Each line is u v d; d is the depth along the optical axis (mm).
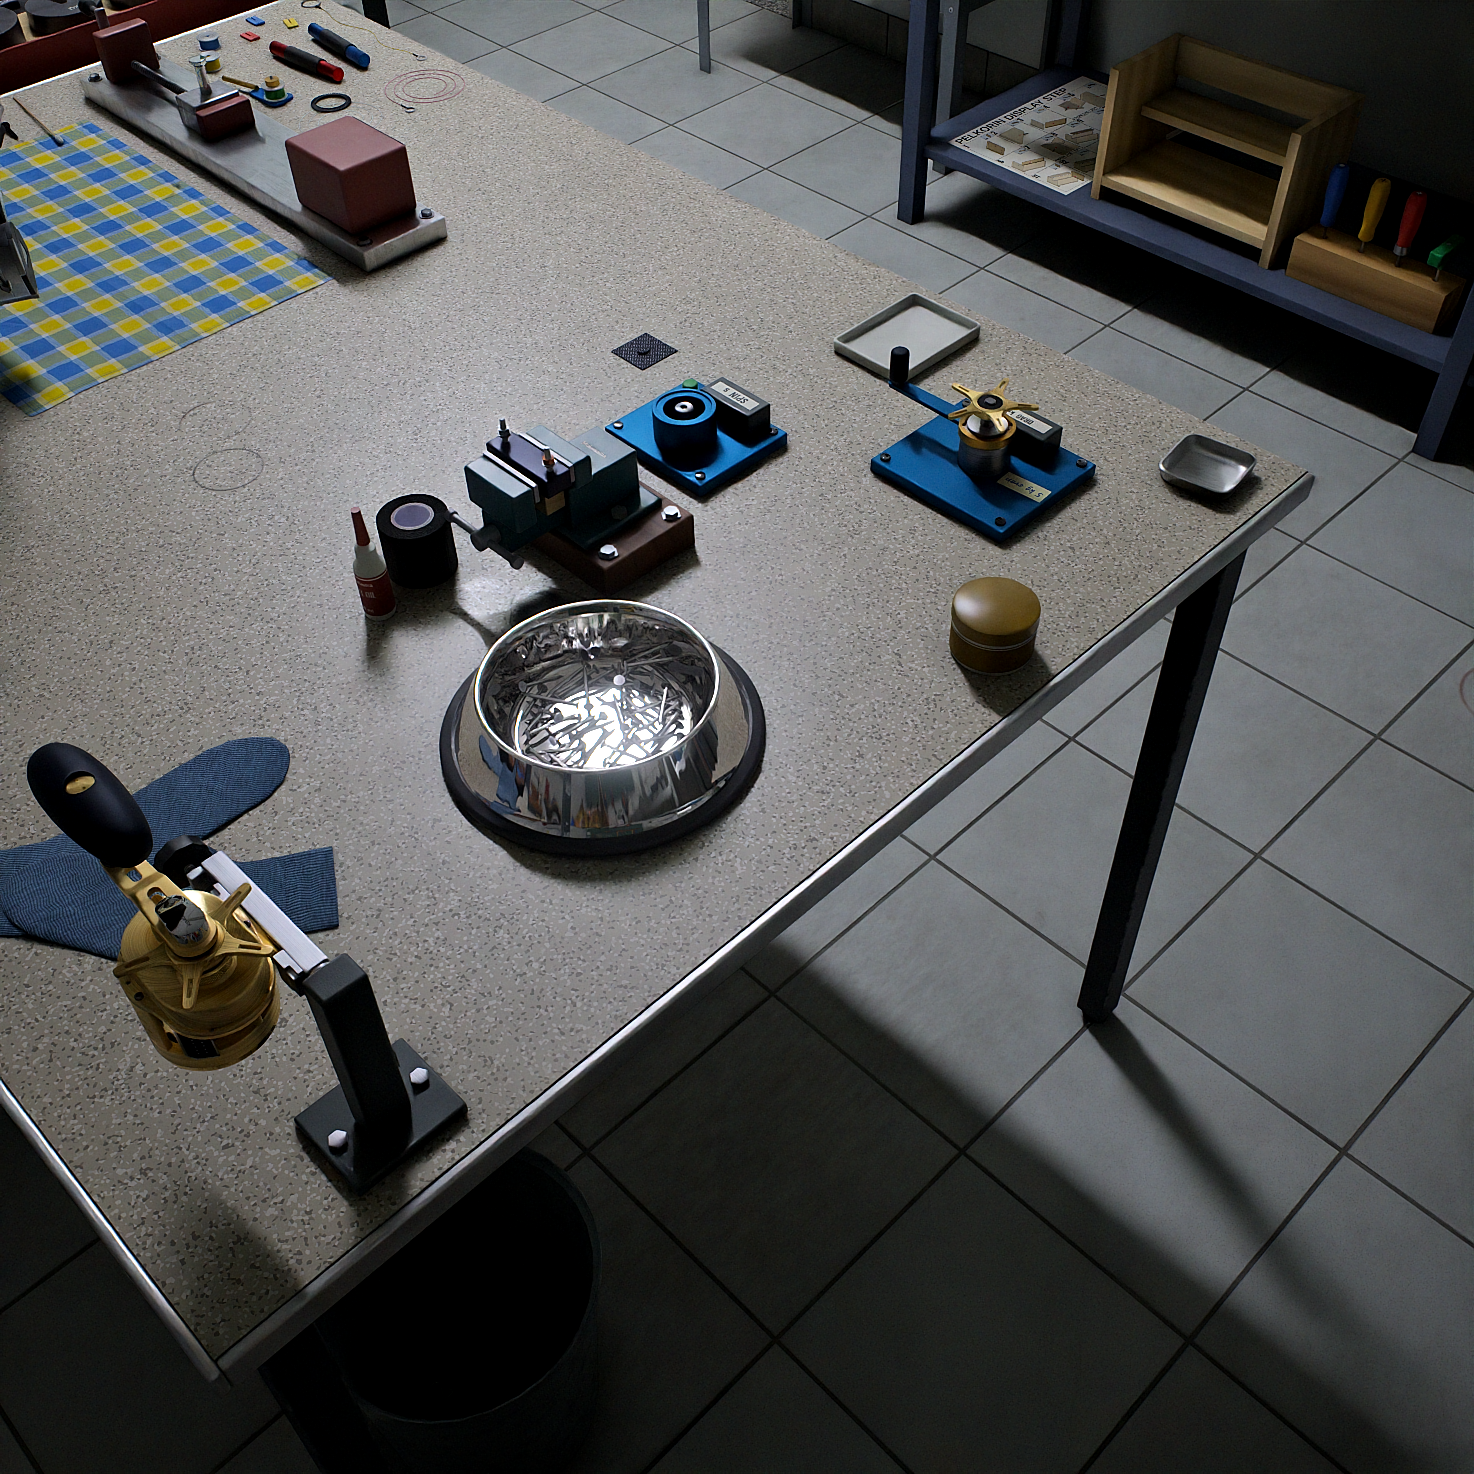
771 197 3263
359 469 1314
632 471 1209
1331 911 1965
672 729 1090
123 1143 883
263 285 1520
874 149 3402
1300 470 1289
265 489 1297
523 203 1626
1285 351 2831
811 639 1160
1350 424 2675
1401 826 2059
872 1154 1745
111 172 1684
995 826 2071
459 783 1054
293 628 1178
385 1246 846
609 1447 1534
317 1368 919
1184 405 2723
